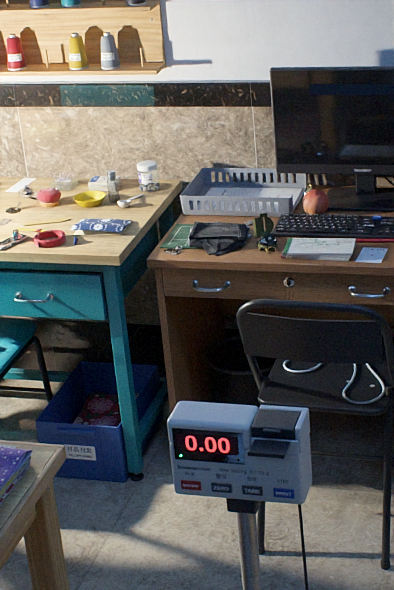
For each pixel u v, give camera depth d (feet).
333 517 12.414
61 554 9.239
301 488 8.108
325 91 12.754
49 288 12.554
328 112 12.839
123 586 11.723
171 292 12.396
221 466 8.198
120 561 12.068
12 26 13.907
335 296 11.938
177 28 13.458
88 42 13.745
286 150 13.128
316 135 12.974
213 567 11.865
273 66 13.346
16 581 11.927
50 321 15.321
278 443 7.966
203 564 11.918
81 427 13.129
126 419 12.995
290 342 10.983
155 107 13.825
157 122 13.892
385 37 12.904
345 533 12.165
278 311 14.191
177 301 12.875
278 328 10.975
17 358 13.031
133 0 13.150
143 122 13.936
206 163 13.936
